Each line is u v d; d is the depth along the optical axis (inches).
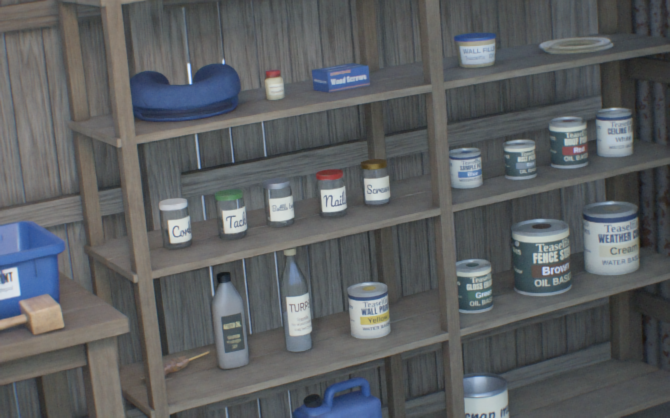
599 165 168.86
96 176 161.77
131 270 141.58
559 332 197.50
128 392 149.14
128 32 156.15
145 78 144.79
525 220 191.23
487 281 164.76
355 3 173.24
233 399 172.83
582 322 199.16
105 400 134.01
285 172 170.72
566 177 164.36
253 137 169.96
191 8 163.28
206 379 151.12
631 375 184.69
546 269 168.17
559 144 168.47
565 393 180.83
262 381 149.23
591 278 173.87
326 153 172.90
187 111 142.66
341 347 157.45
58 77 157.24
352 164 174.89
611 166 167.87
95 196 150.87
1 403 160.73
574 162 168.56
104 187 161.87
